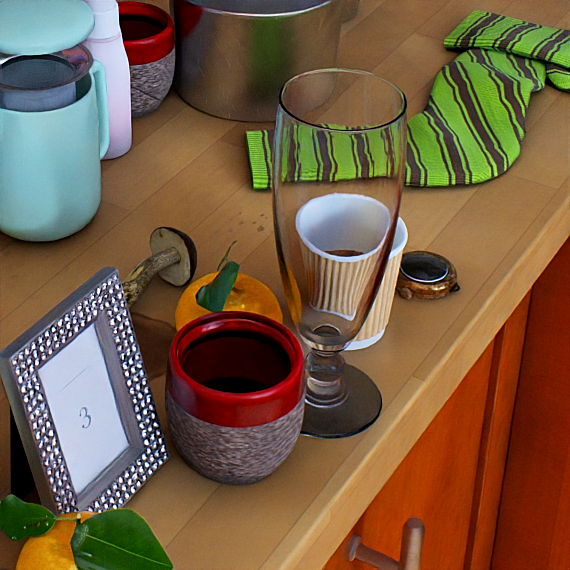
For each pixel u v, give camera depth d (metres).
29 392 0.649
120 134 0.967
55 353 0.667
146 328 0.819
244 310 0.767
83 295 0.676
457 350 0.805
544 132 0.991
